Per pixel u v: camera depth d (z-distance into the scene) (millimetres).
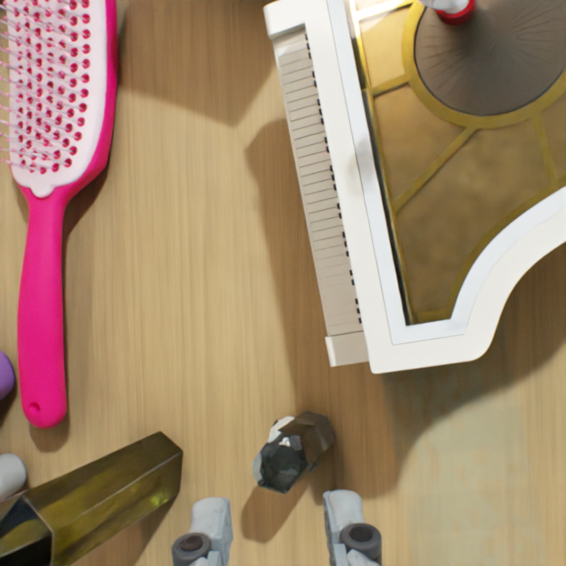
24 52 329
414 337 206
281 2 243
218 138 311
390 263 208
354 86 210
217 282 314
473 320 199
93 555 344
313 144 246
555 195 191
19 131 331
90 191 337
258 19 302
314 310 298
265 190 304
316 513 301
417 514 285
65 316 345
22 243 353
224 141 310
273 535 309
